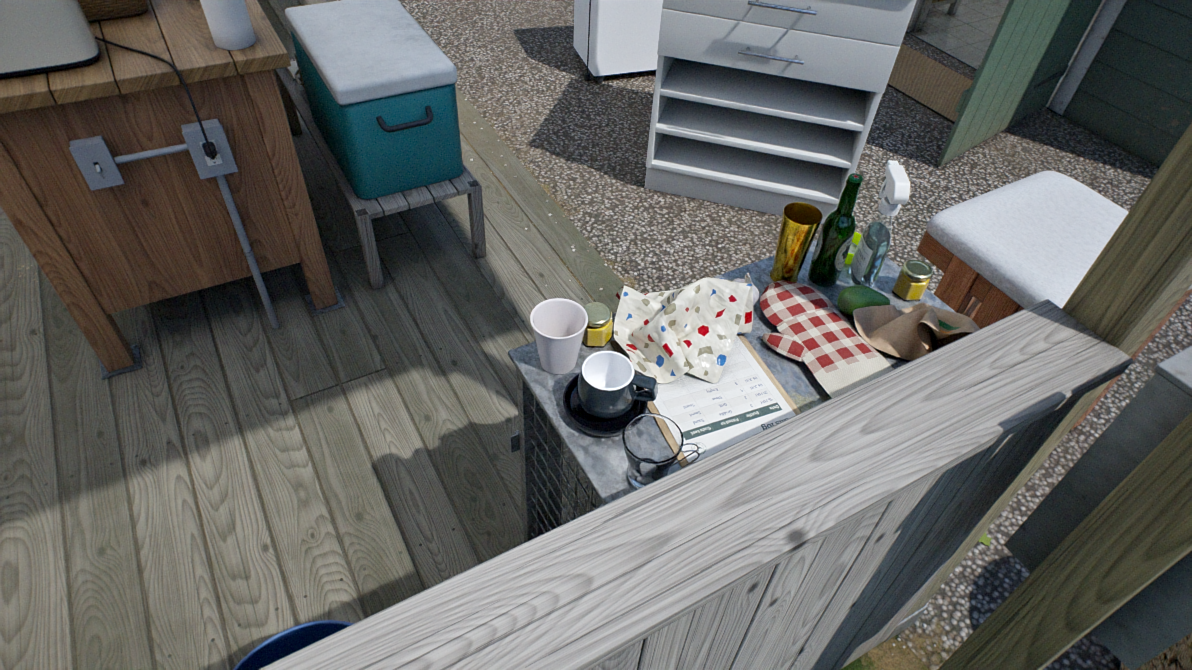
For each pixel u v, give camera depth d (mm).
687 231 2827
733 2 2382
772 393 1200
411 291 2508
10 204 1779
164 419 2091
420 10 4060
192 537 1850
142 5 1899
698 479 860
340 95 2090
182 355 2256
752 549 802
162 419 2090
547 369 1206
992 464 1122
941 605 1836
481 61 3692
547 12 4138
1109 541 938
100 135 1783
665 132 2787
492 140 3193
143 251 2017
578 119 3358
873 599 1355
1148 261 979
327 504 1935
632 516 822
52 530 1845
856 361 1227
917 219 2961
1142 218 969
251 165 2010
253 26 1906
